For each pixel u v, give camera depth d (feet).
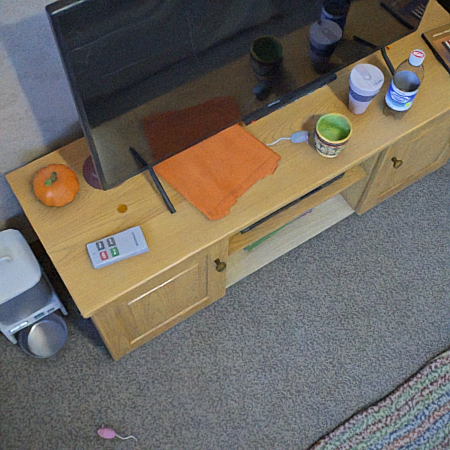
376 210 7.235
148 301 5.353
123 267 4.860
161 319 5.929
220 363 6.404
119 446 6.023
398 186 6.886
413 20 5.537
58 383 6.267
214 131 5.123
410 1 5.240
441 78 5.771
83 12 3.356
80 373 6.316
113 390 6.253
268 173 5.265
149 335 6.099
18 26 4.319
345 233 7.094
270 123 5.494
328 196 6.101
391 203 7.282
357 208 6.859
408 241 7.074
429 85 5.731
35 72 4.744
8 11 4.176
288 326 6.597
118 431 6.083
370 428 6.117
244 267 6.563
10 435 6.037
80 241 4.945
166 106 4.466
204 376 6.341
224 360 6.418
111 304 4.934
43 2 4.278
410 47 5.923
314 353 6.478
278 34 4.540
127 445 6.029
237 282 6.796
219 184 5.160
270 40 4.543
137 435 6.072
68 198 4.939
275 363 6.421
